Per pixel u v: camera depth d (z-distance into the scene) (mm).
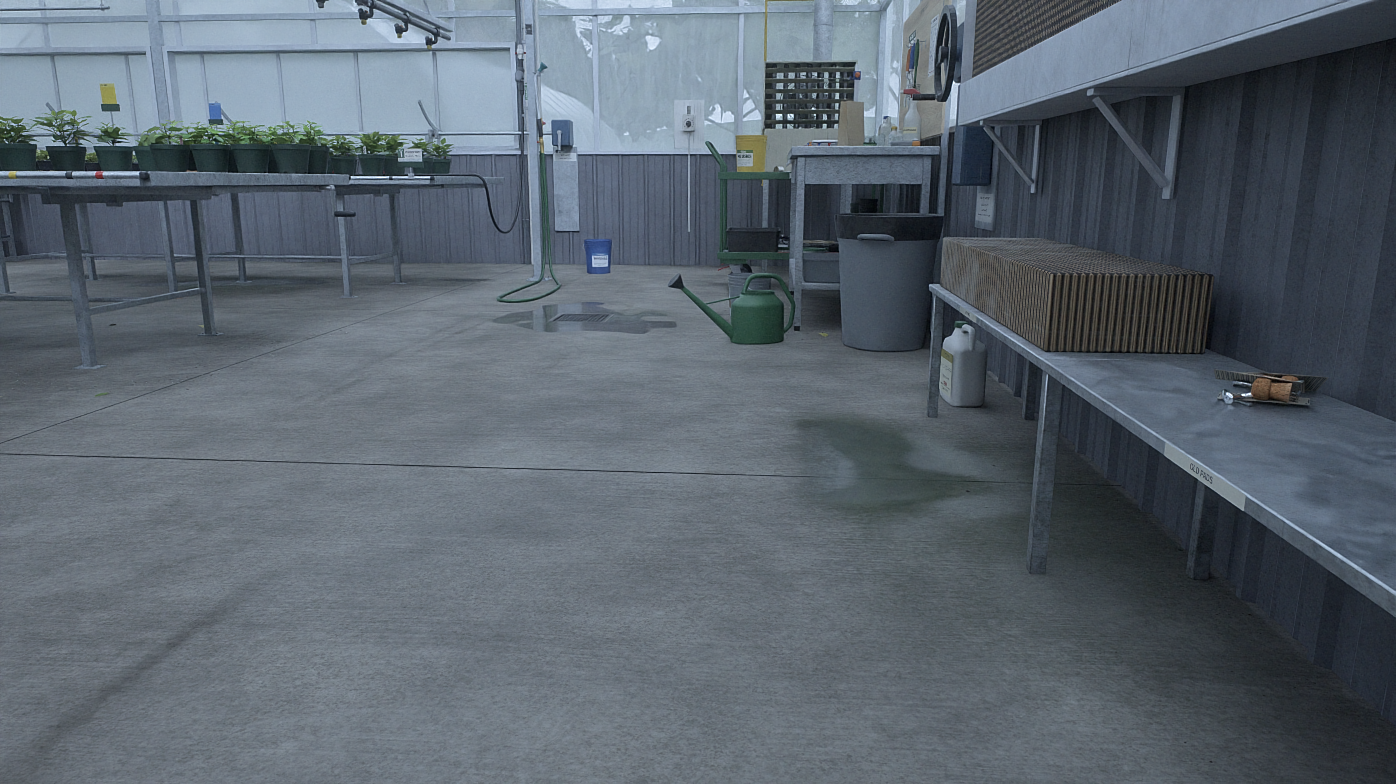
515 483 2282
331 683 1372
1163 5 1558
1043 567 1753
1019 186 3263
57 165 4349
